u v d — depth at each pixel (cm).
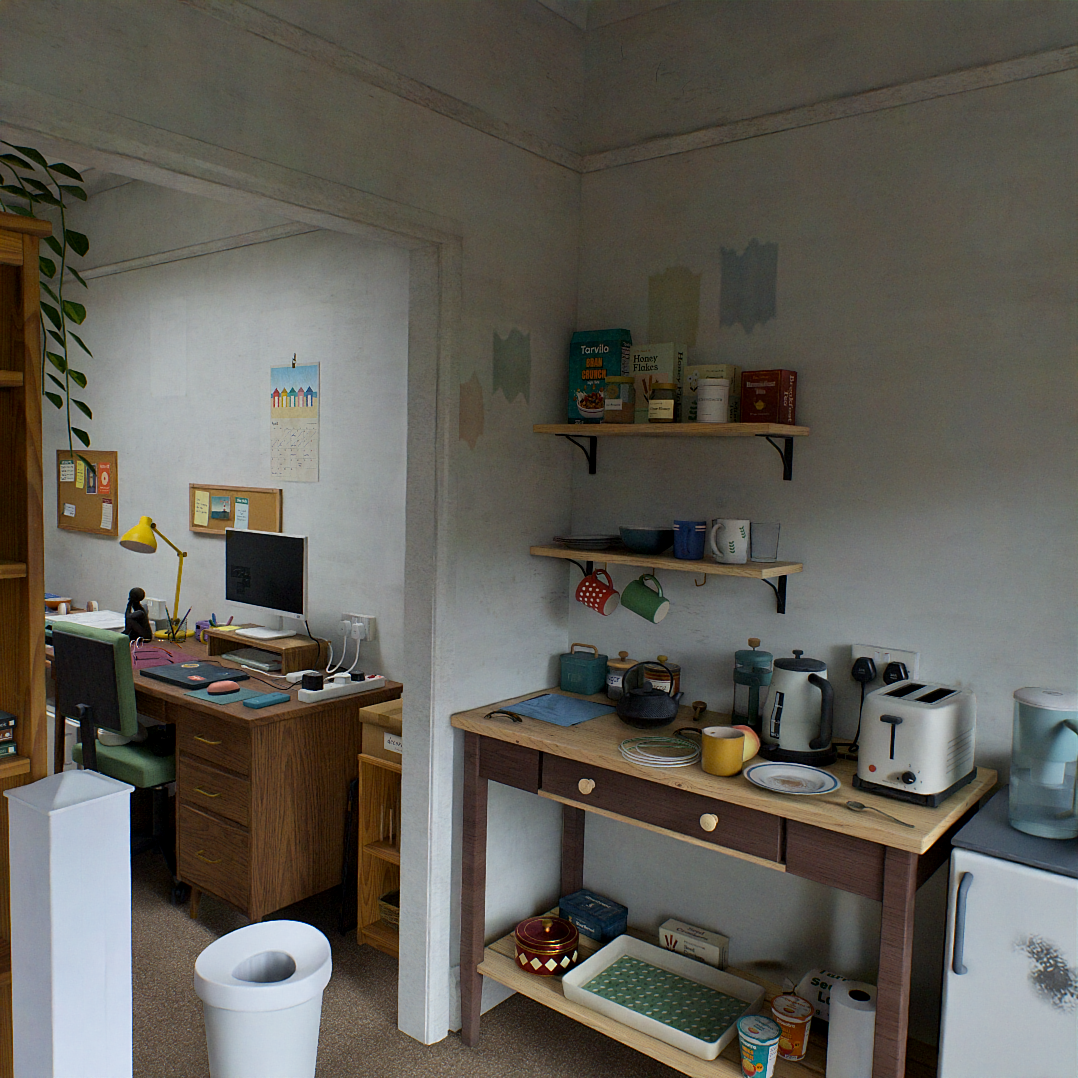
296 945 222.1
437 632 233.1
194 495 397.9
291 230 348.5
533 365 256.0
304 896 291.6
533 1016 255.0
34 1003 114.5
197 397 395.6
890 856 169.7
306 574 327.6
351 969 276.0
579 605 273.8
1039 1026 158.0
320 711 289.6
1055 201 192.3
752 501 237.8
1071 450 192.5
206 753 288.4
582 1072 232.1
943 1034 168.1
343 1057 235.5
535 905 273.9
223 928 297.9
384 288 320.0
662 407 229.6
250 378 371.2
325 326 340.7
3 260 121.6
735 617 242.3
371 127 207.3
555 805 278.1
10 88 148.8
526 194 248.9
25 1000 115.8
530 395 256.0
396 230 214.1
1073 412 192.0
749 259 235.3
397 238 219.7
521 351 251.8
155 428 418.0
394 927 287.9
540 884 275.1
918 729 178.1
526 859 269.1
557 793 218.5
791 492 231.1
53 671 353.4
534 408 257.7
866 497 219.5
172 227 401.8
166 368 410.0
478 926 238.8
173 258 400.4
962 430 205.6
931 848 182.3
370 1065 232.6
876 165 214.6
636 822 205.3
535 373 256.9
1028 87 194.5
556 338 263.0
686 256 246.5
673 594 253.6
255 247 365.2
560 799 218.5
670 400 229.6
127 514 437.2
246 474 375.8
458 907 247.8
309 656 331.9
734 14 234.9
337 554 342.2
